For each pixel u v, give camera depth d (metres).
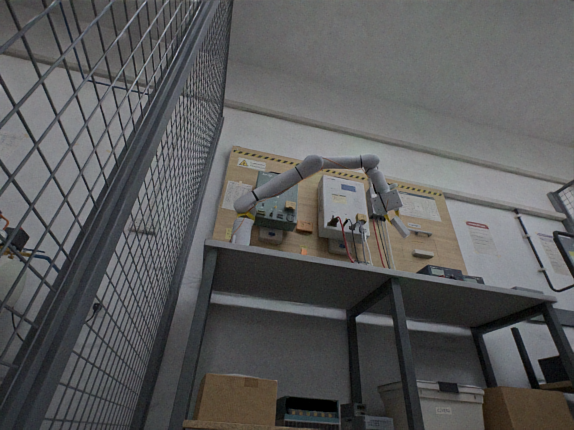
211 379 1.076
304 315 1.781
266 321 1.712
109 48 0.469
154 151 0.724
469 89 3.164
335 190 2.073
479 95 3.211
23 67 2.347
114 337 1.500
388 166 2.700
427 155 2.924
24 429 0.388
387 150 2.823
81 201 1.852
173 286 1.572
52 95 2.260
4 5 2.703
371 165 1.613
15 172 0.321
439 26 2.706
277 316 1.742
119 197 0.596
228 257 1.348
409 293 1.558
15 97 2.171
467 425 1.259
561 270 2.476
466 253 2.343
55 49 2.541
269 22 2.755
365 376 1.672
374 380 1.671
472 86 3.136
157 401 1.400
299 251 1.924
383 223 2.215
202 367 1.516
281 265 1.383
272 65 3.073
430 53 2.896
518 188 2.970
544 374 1.770
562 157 3.503
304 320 1.765
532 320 2.120
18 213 1.725
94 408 1.335
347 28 2.760
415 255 2.111
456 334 1.941
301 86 3.076
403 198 2.407
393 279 1.412
